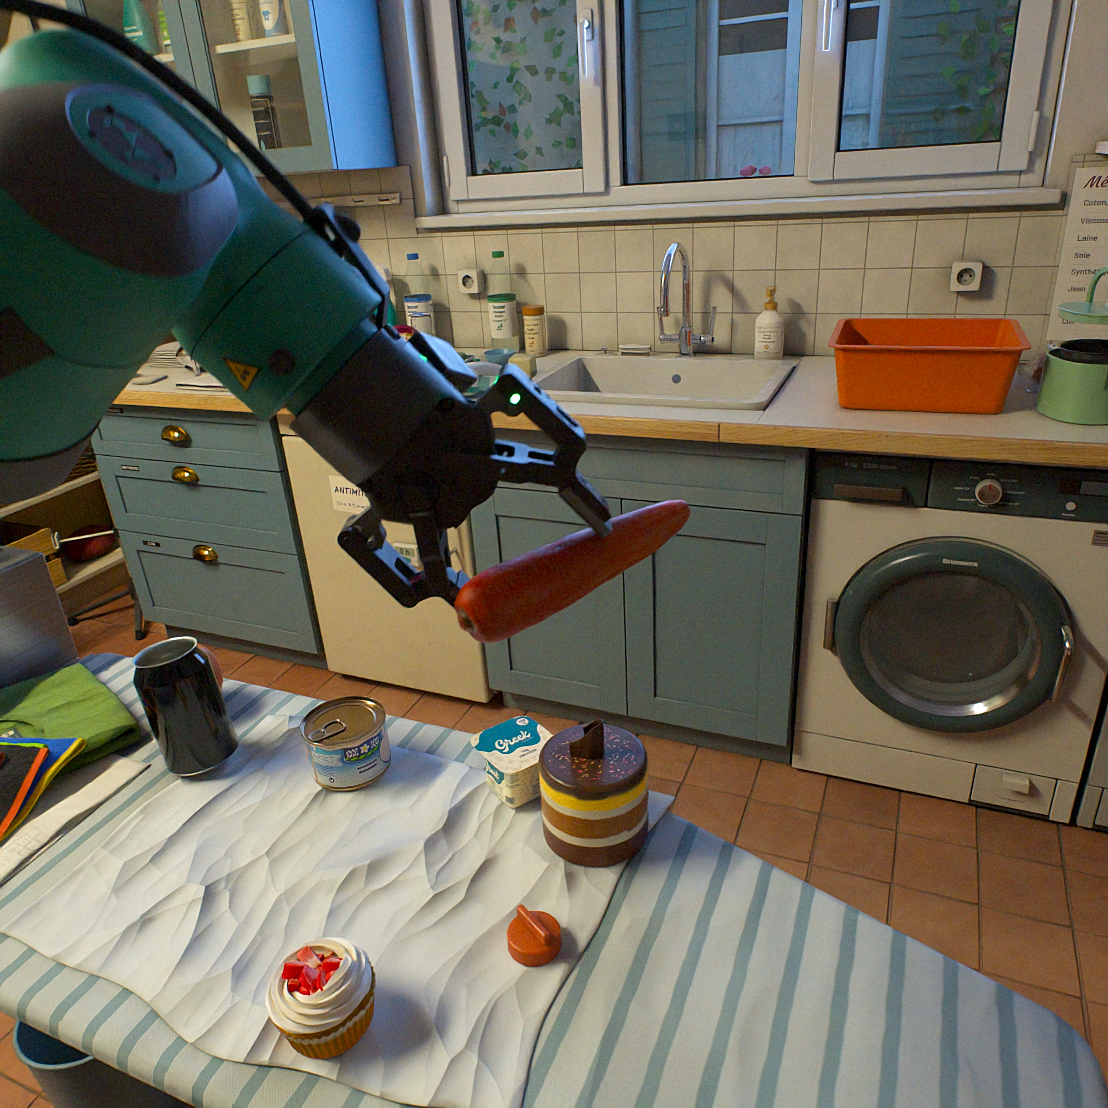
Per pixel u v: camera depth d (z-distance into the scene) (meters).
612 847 0.644
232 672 2.691
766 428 1.675
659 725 2.229
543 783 0.650
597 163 2.310
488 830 0.697
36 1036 1.314
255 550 2.473
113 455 2.552
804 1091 0.488
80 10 2.322
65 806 0.756
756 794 2.026
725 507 1.827
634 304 2.347
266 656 2.759
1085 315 1.504
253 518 2.432
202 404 2.257
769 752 2.125
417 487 0.447
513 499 2.038
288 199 0.422
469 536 2.155
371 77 2.307
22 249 0.287
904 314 2.086
